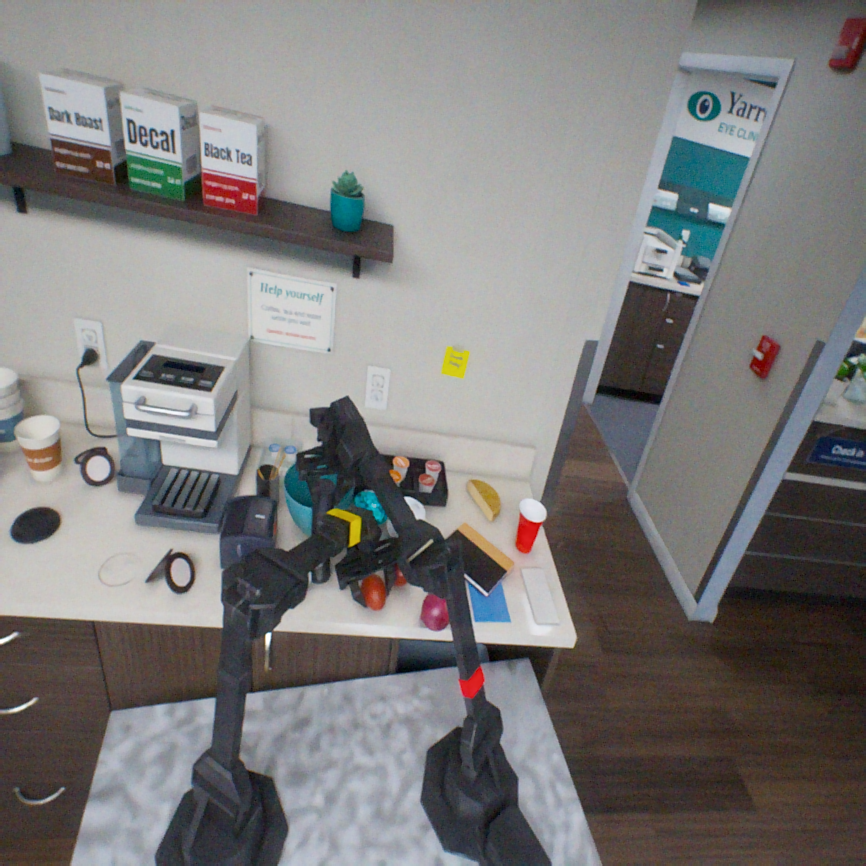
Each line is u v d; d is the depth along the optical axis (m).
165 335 1.260
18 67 1.090
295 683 1.258
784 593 2.990
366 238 1.183
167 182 1.080
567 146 1.286
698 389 2.834
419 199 1.300
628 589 2.813
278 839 0.891
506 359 1.526
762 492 2.396
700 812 1.988
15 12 1.050
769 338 2.343
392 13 1.125
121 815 0.875
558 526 3.081
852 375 2.613
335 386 1.500
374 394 1.525
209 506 1.259
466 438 1.614
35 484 1.245
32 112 1.128
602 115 1.264
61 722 1.223
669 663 2.496
